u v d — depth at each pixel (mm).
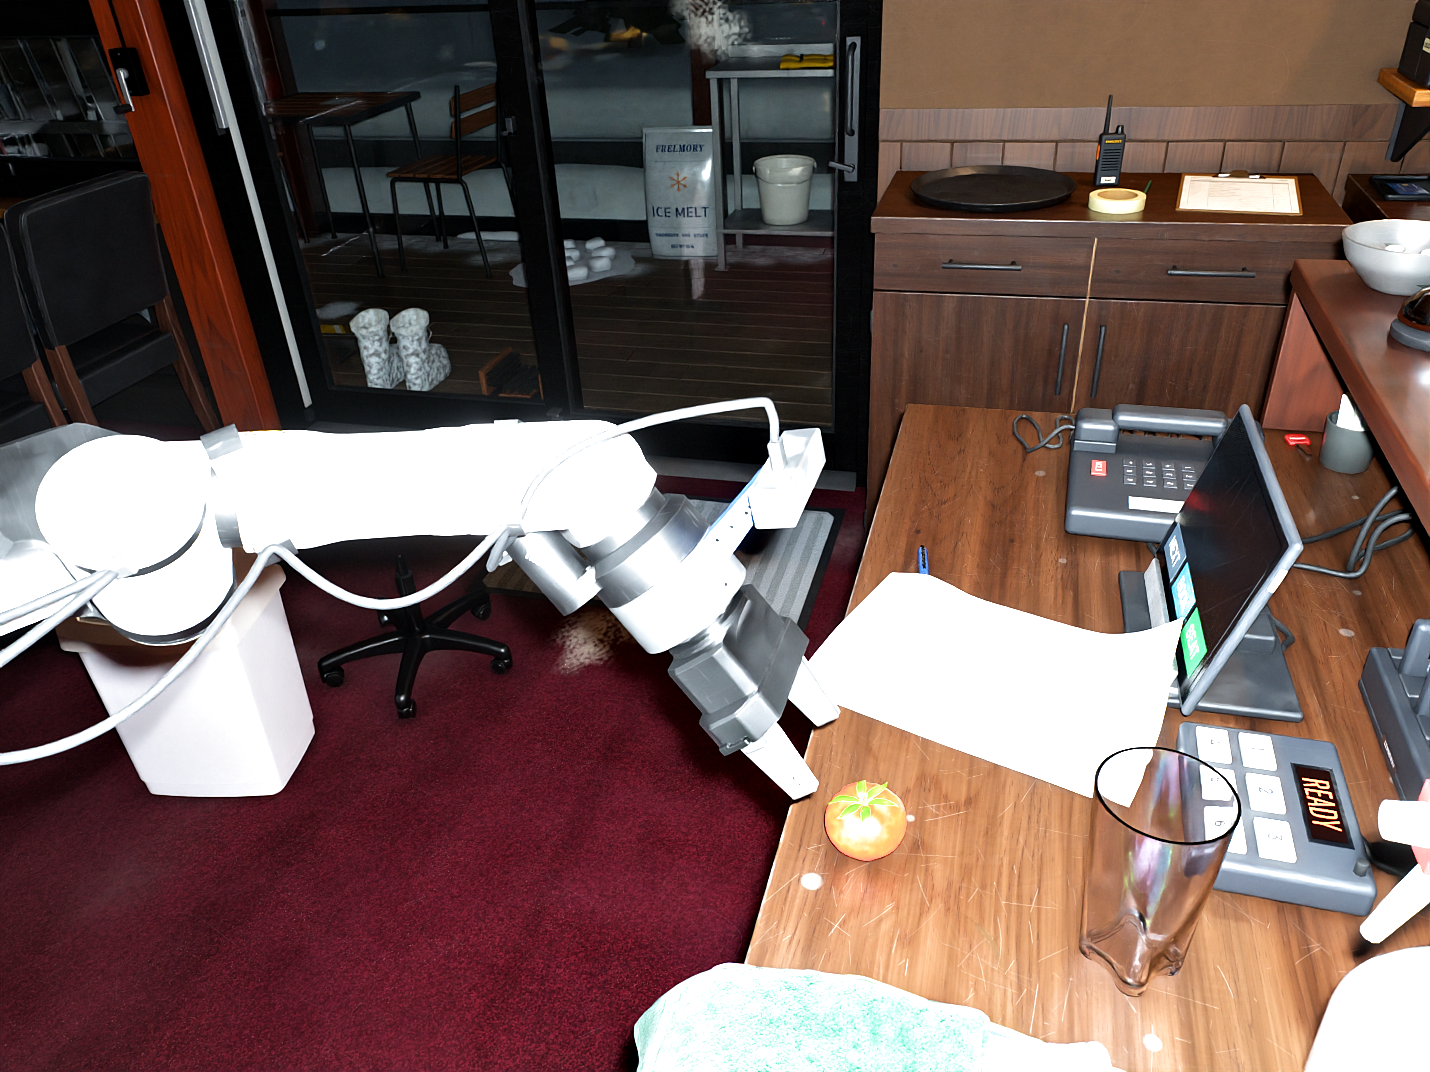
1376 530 1023
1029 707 912
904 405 2485
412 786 2187
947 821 808
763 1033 617
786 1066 599
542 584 693
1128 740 871
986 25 2398
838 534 2946
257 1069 1672
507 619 2677
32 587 578
